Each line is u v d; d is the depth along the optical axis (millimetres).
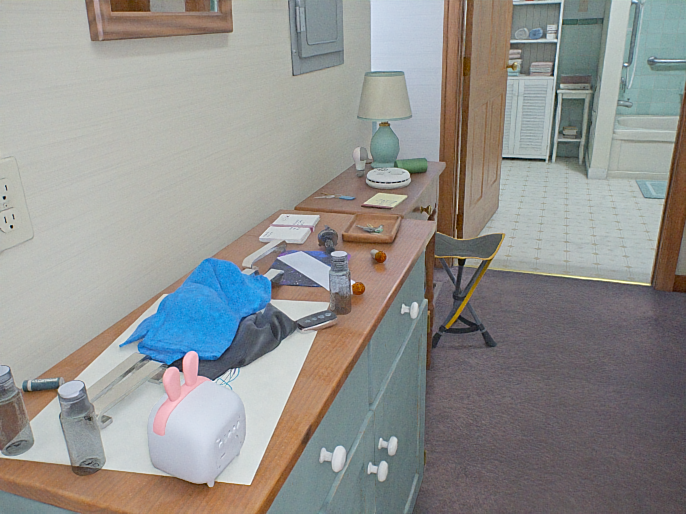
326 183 1869
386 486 1222
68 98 851
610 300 2762
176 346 832
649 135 4543
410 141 3001
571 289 2884
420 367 1432
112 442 674
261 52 1383
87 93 884
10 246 776
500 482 1714
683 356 2300
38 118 805
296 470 716
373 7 2827
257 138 1405
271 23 1416
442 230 3102
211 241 1255
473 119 3081
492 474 1745
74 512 634
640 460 1779
